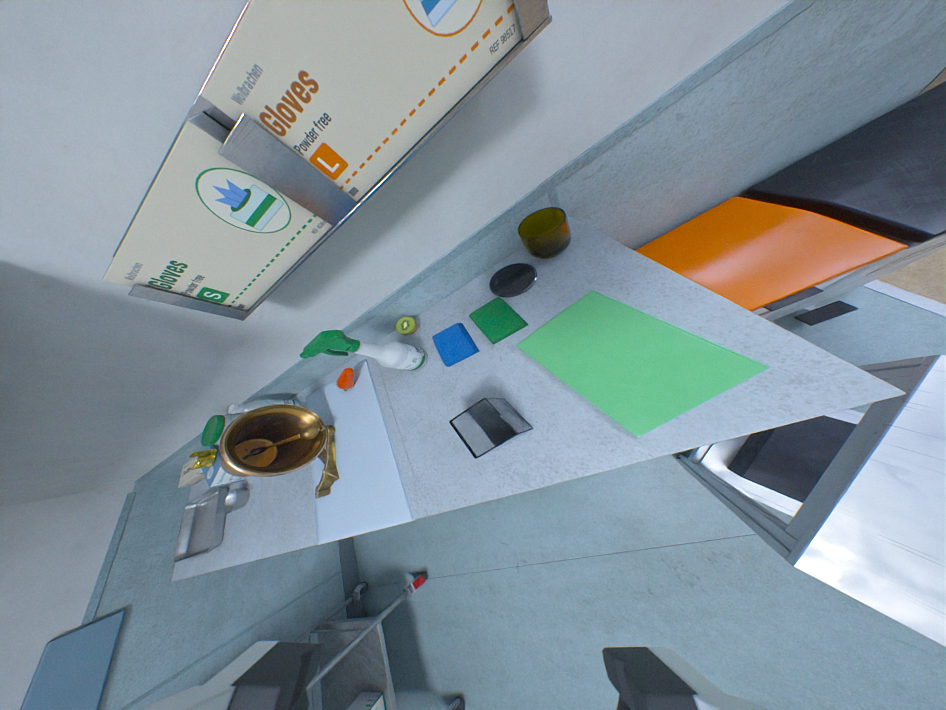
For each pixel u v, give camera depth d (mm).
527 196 387
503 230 439
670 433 281
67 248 265
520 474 350
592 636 842
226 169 203
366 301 492
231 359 521
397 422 509
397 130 215
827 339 791
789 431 620
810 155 491
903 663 568
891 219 402
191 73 192
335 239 353
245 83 167
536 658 898
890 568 282
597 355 341
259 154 196
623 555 869
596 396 325
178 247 243
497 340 434
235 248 261
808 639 638
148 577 938
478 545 1129
